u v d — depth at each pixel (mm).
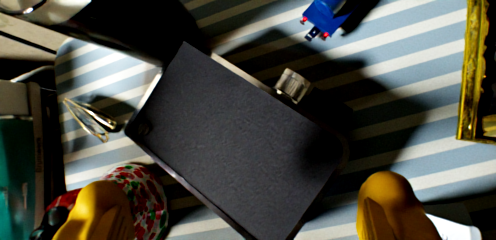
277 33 254
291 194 174
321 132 173
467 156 199
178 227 255
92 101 303
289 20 252
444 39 214
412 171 208
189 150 200
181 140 203
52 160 322
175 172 200
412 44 220
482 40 178
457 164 200
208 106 199
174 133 205
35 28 420
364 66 229
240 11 267
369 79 226
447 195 200
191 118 202
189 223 253
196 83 204
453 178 200
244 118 190
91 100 303
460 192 197
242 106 191
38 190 302
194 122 201
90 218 99
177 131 205
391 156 214
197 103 202
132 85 290
